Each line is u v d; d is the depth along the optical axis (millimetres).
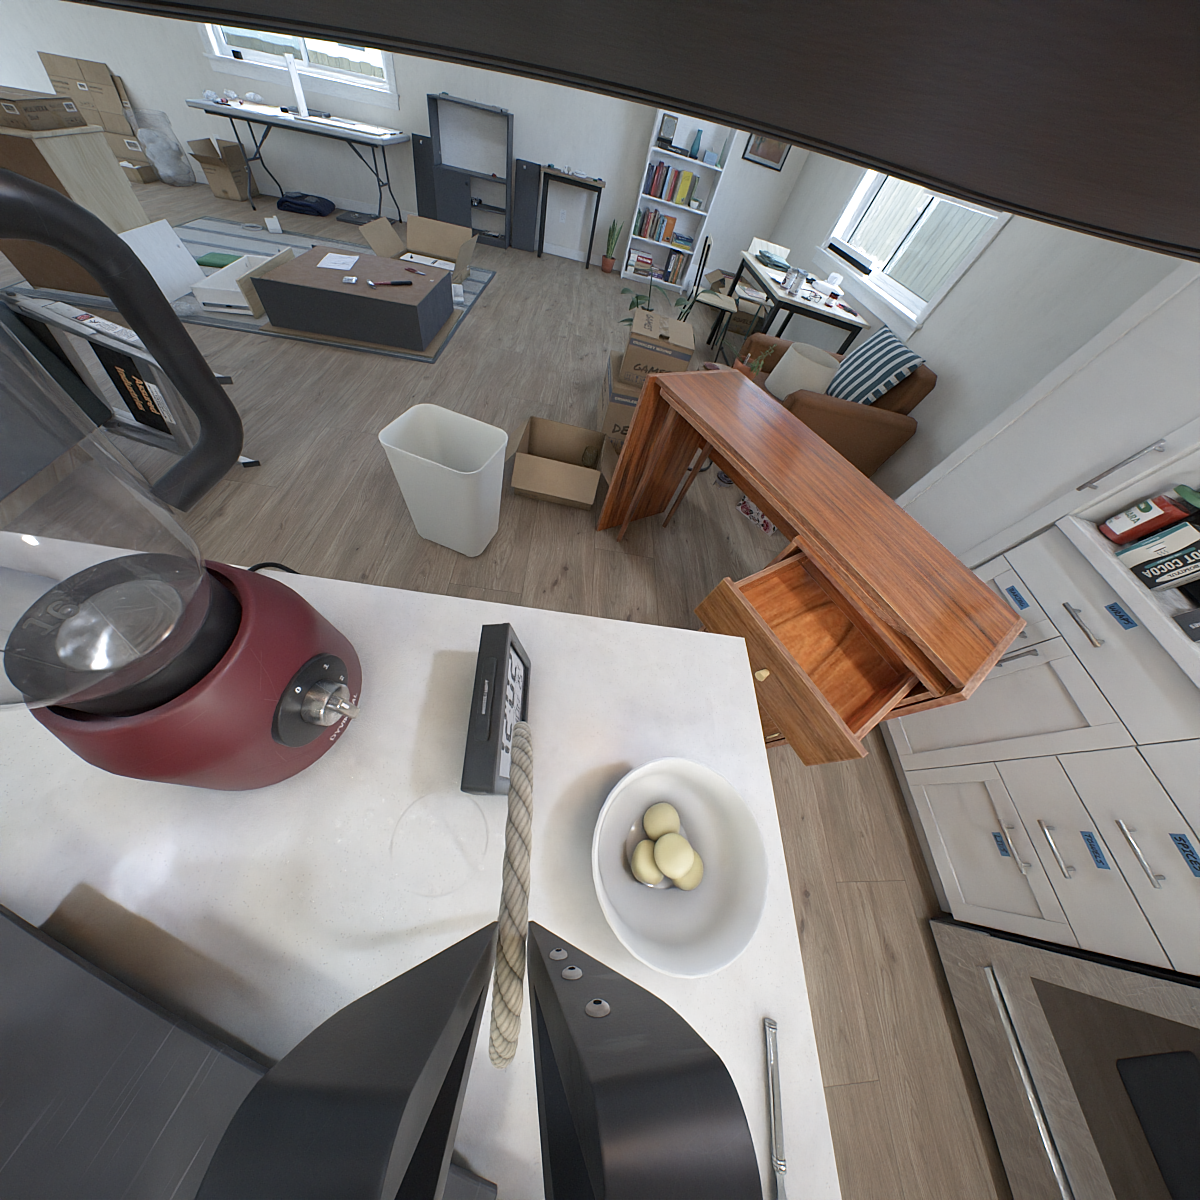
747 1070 242
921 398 1808
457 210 3621
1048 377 984
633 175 3517
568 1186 51
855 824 1232
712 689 409
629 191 3627
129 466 139
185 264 2244
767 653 727
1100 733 801
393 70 2958
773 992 270
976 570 1127
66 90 2976
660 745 364
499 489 1392
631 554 1717
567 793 325
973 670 696
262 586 233
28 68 2880
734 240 3914
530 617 415
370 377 2104
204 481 173
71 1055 169
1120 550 822
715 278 3864
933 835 1126
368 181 3625
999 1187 783
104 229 107
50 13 2630
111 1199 148
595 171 3509
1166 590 792
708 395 1106
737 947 239
